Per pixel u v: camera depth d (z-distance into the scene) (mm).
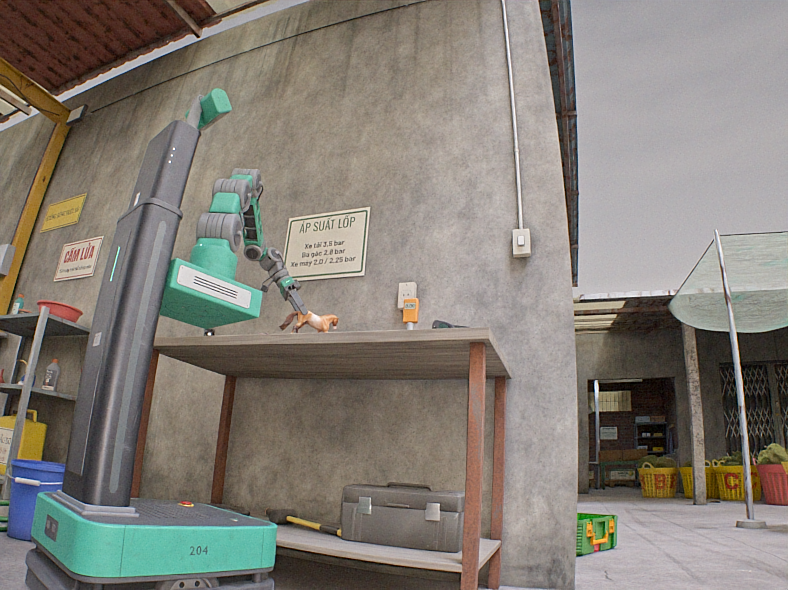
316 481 2015
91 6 3238
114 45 3659
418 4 2747
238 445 2203
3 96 4076
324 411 2105
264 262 1855
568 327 1853
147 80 3608
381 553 1295
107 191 3272
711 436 8162
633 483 12678
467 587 1156
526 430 1789
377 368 1818
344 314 2223
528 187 2101
